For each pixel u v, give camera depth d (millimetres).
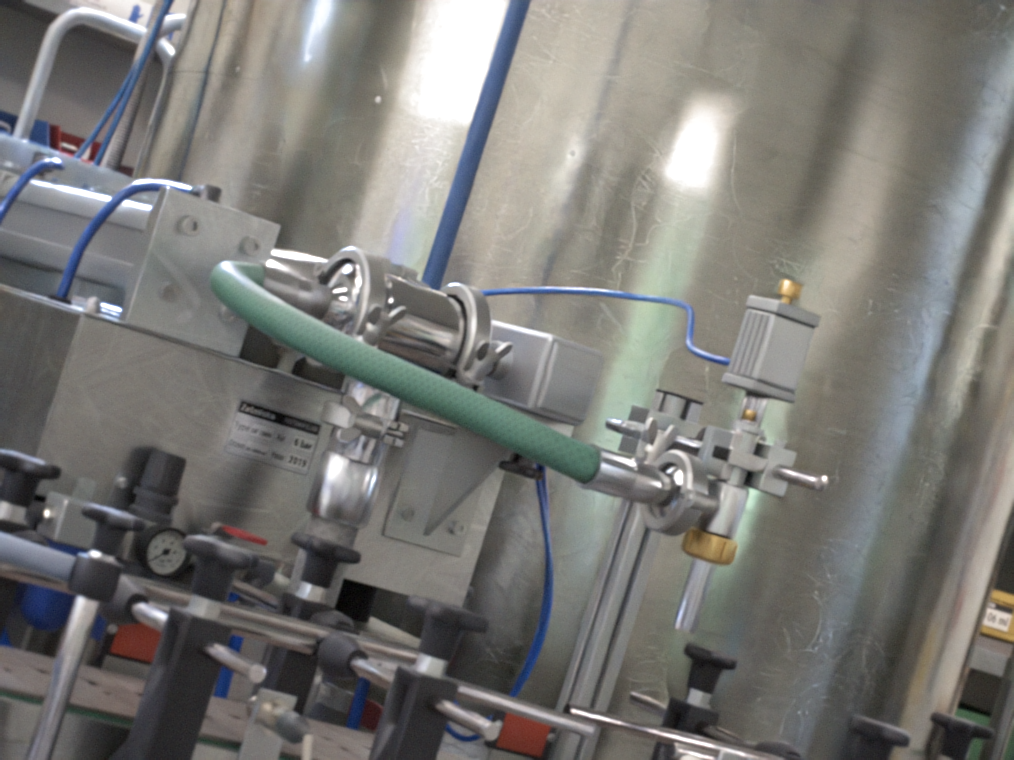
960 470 3562
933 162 3423
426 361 2301
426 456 2456
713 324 3339
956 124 3433
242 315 2118
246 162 3518
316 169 3440
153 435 2330
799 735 3452
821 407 3394
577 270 3324
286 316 2083
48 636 3587
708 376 3341
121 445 2317
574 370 2331
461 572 2497
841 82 3360
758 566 3383
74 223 2513
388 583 2462
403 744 1868
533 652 2540
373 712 2732
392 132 3395
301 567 2304
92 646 3508
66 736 1808
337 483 2293
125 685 1990
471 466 2428
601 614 2278
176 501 2307
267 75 3527
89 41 6031
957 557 3611
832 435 3407
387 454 2315
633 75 3328
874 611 3495
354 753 2010
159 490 2298
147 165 3761
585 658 2280
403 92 3396
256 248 2345
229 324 2350
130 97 3865
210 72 3635
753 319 2115
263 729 1870
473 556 2501
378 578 2456
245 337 2439
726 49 3331
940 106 3417
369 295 2250
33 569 1757
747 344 2113
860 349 3409
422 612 1884
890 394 3444
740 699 3395
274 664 2188
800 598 3417
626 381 3325
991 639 6951
